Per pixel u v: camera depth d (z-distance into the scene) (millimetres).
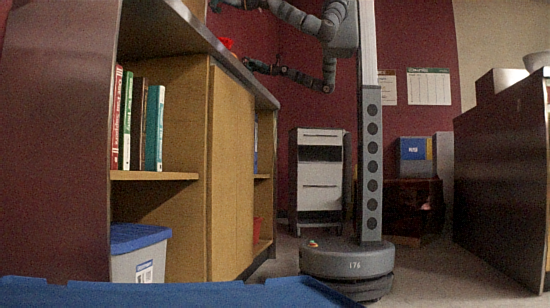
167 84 1323
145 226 1186
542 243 1312
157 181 1309
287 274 2055
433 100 4572
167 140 1310
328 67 1982
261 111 2492
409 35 4680
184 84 1310
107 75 705
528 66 1569
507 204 1753
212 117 1306
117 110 881
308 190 3312
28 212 733
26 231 732
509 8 4410
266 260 2403
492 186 1996
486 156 2113
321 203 3325
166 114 1317
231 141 1515
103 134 698
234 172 1555
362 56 1677
